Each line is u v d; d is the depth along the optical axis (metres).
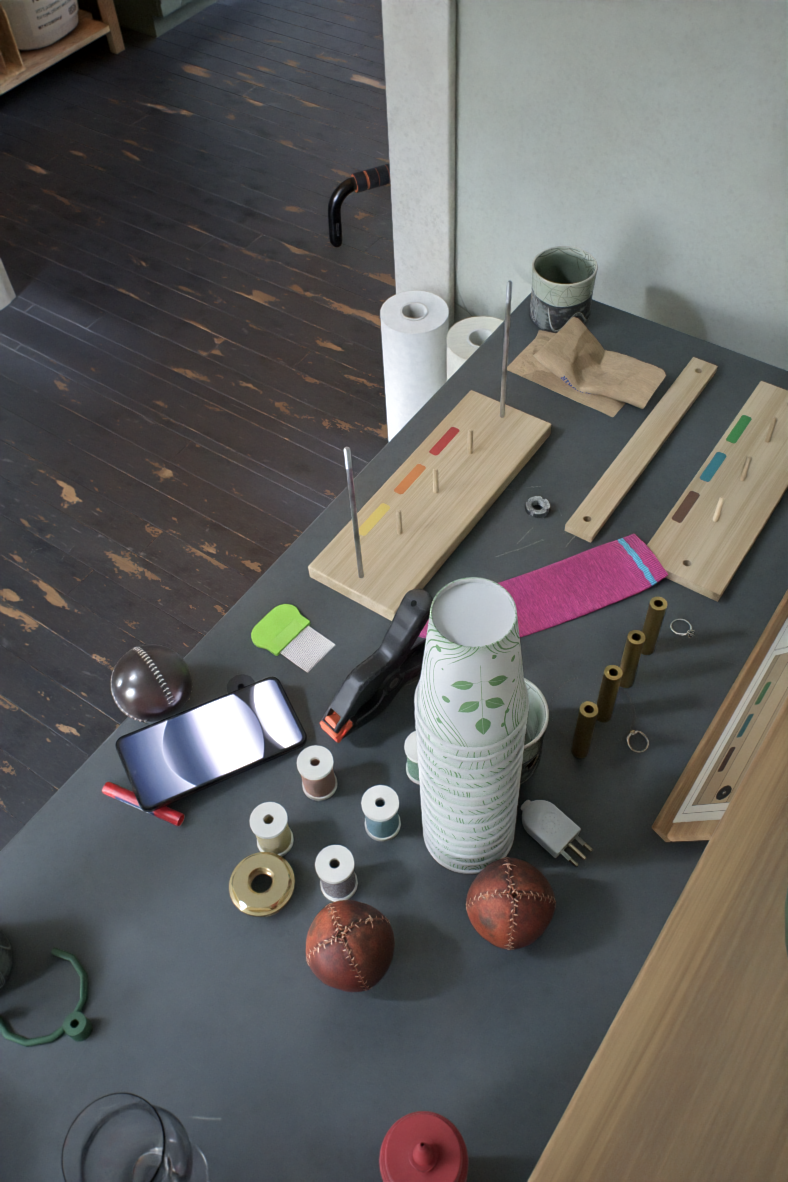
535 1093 0.768
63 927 0.859
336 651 1.016
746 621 1.018
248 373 2.570
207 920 0.858
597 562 1.067
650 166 1.270
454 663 0.626
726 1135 0.287
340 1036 0.798
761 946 0.318
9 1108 0.777
